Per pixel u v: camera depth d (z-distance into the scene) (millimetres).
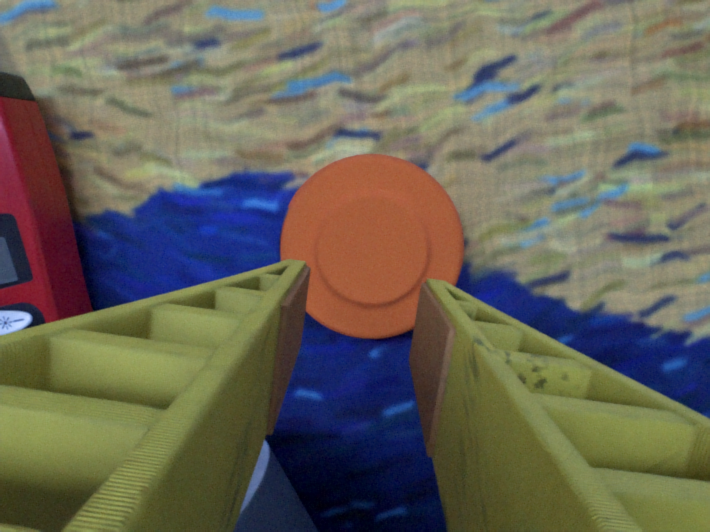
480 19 208
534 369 67
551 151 213
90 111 211
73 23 208
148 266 217
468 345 72
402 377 222
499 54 209
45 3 207
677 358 221
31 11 207
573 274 218
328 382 222
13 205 179
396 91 210
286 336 84
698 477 51
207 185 214
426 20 208
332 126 212
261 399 72
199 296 77
